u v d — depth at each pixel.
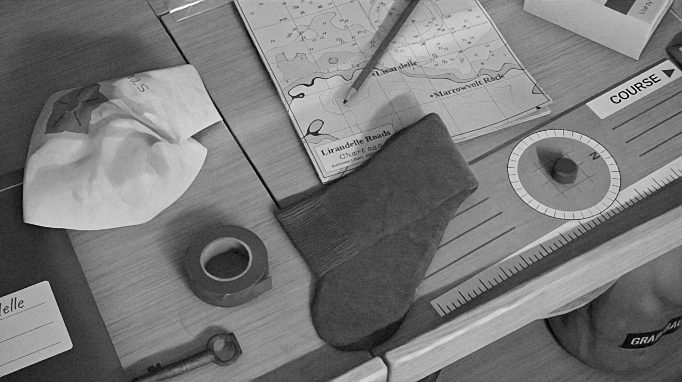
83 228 0.804
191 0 0.967
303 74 0.909
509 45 0.944
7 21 0.948
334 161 0.856
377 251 0.804
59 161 0.801
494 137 0.882
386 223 0.812
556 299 0.800
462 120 0.884
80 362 0.734
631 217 0.838
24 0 0.964
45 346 0.740
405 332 0.773
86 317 0.755
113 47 0.932
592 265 0.788
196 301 0.785
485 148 0.875
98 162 0.785
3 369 0.729
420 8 0.960
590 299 1.199
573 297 0.901
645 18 0.904
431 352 0.750
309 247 0.807
